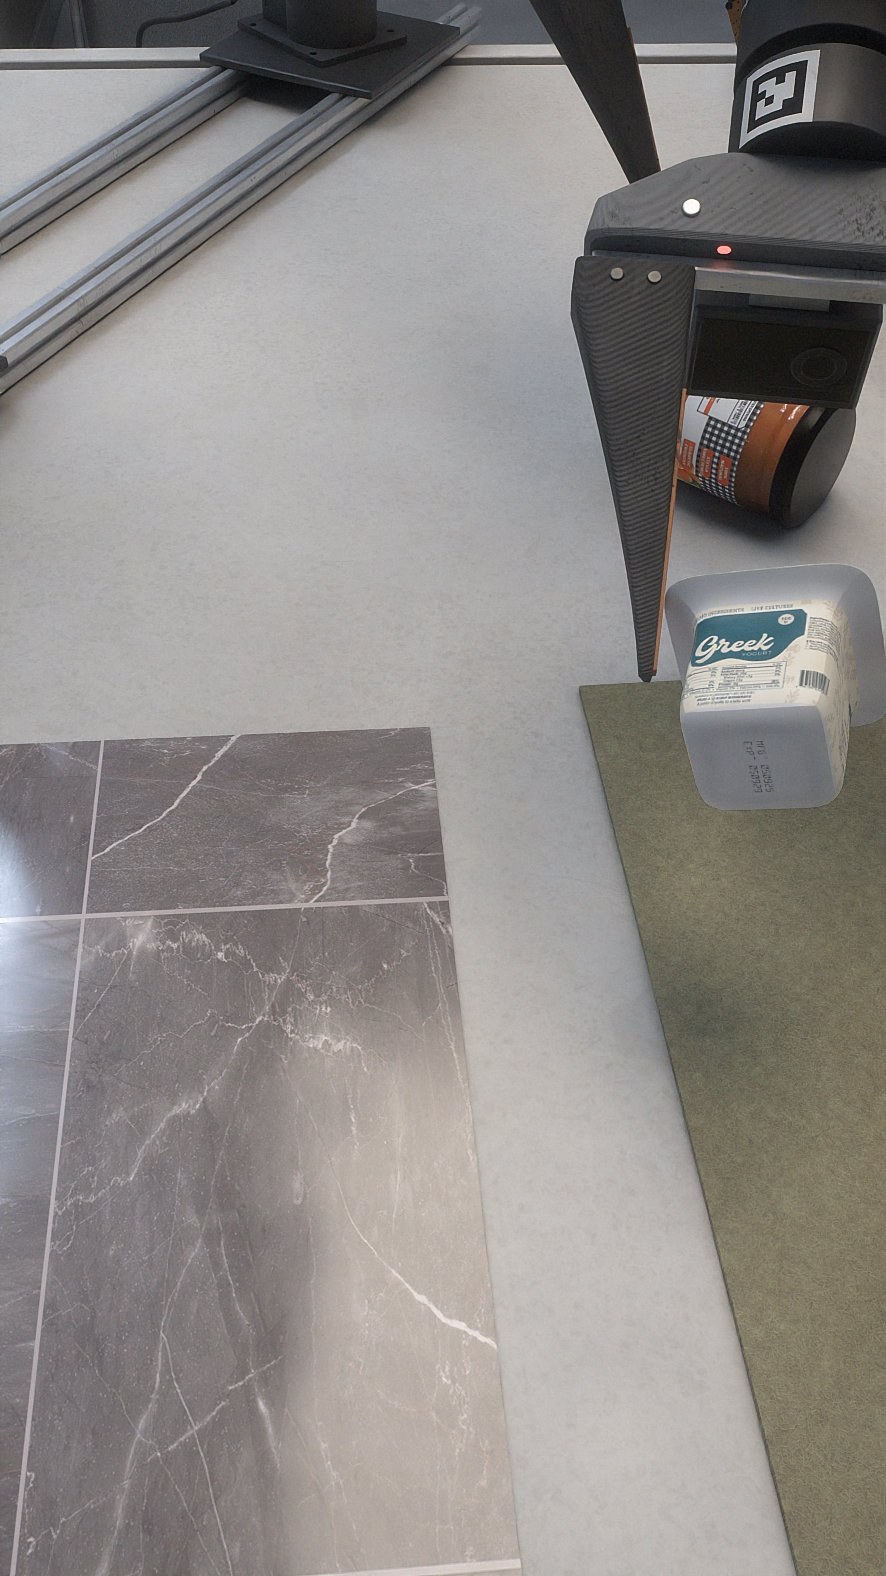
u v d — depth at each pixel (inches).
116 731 23.56
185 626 25.37
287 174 37.32
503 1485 15.74
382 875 21.58
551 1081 19.26
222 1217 17.80
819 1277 17.34
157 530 27.23
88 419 29.72
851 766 23.21
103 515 27.51
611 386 17.77
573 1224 17.87
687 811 22.46
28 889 21.25
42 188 35.06
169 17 42.83
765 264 18.14
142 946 20.59
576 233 35.80
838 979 20.34
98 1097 18.91
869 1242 17.66
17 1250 17.45
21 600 25.76
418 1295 17.18
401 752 23.34
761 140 17.91
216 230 35.29
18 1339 16.71
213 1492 15.62
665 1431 16.19
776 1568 15.25
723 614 17.04
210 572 26.41
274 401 30.33
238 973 20.31
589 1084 19.24
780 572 16.77
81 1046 19.43
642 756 23.26
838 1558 15.22
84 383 30.65
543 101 41.30
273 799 22.58
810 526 27.77
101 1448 15.91
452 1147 18.53
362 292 33.55
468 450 29.25
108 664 24.66
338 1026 19.74
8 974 20.21
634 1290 17.31
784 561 27.00
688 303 17.94
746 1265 17.42
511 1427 16.19
